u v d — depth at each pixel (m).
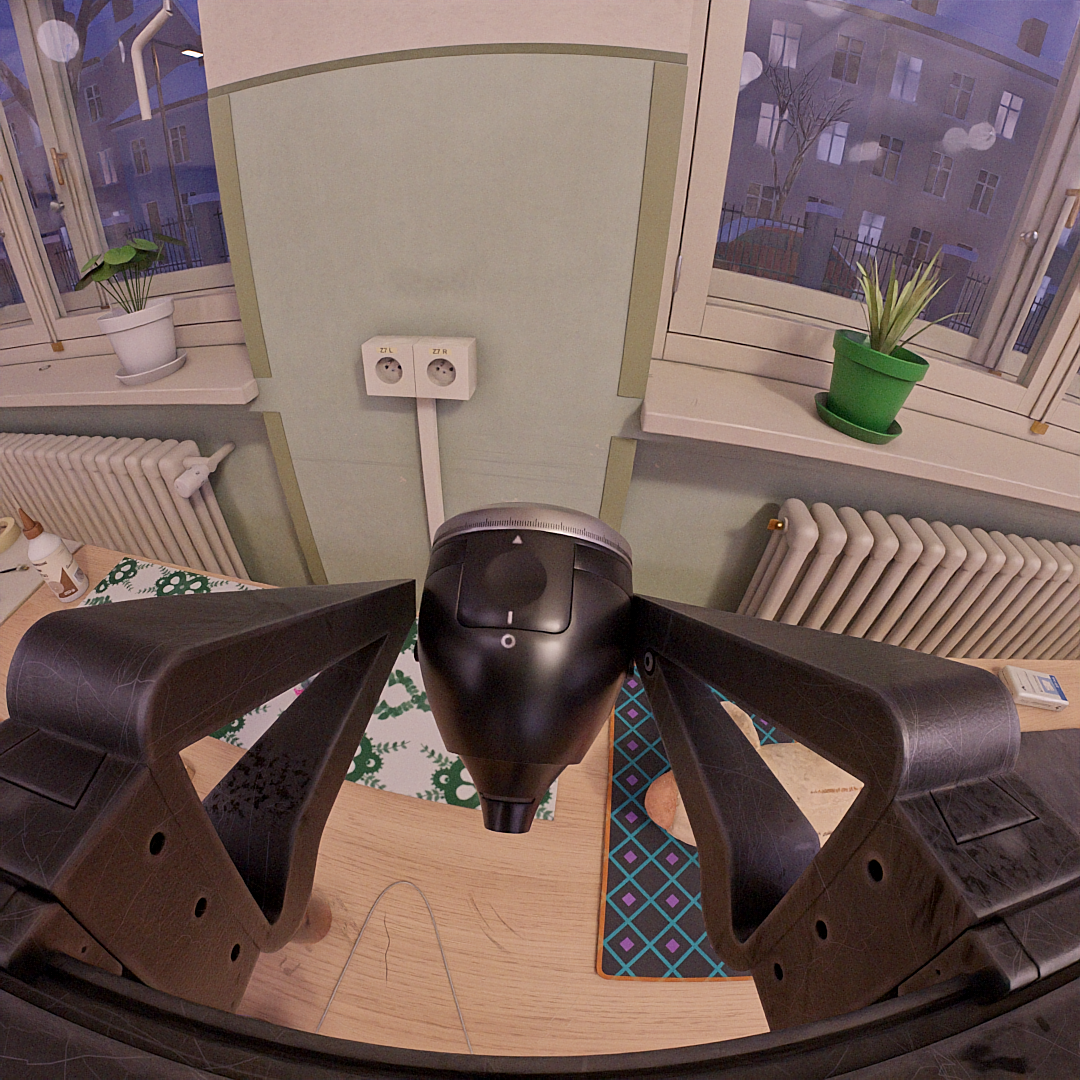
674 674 0.086
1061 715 0.412
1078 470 0.609
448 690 0.084
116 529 0.981
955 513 0.772
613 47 0.349
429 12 0.339
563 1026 0.237
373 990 0.248
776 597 0.798
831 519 0.726
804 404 0.660
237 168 0.455
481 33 0.352
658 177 0.432
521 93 0.392
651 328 0.546
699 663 0.072
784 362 0.723
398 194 0.476
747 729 0.337
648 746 0.429
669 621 0.085
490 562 0.088
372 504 0.783
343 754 0.070
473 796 0.384
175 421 0.893
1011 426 0.687
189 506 0.883
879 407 0.539
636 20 0.328
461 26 0.348
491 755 0.080
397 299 0.562
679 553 0.939
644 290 0.517
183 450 0.841
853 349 0.522
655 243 0.480
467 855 0.343
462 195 0.472
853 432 0.568
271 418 0.696
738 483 0.820
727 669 0.063
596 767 0.416
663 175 0.429
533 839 0.358
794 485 0.803
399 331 0.590
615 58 0.357
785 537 0.761
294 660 0.054
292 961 0.255
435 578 0.094
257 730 0.412
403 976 0.259
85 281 0.560
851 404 0.564
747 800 0.062
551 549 0.088
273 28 0.347
